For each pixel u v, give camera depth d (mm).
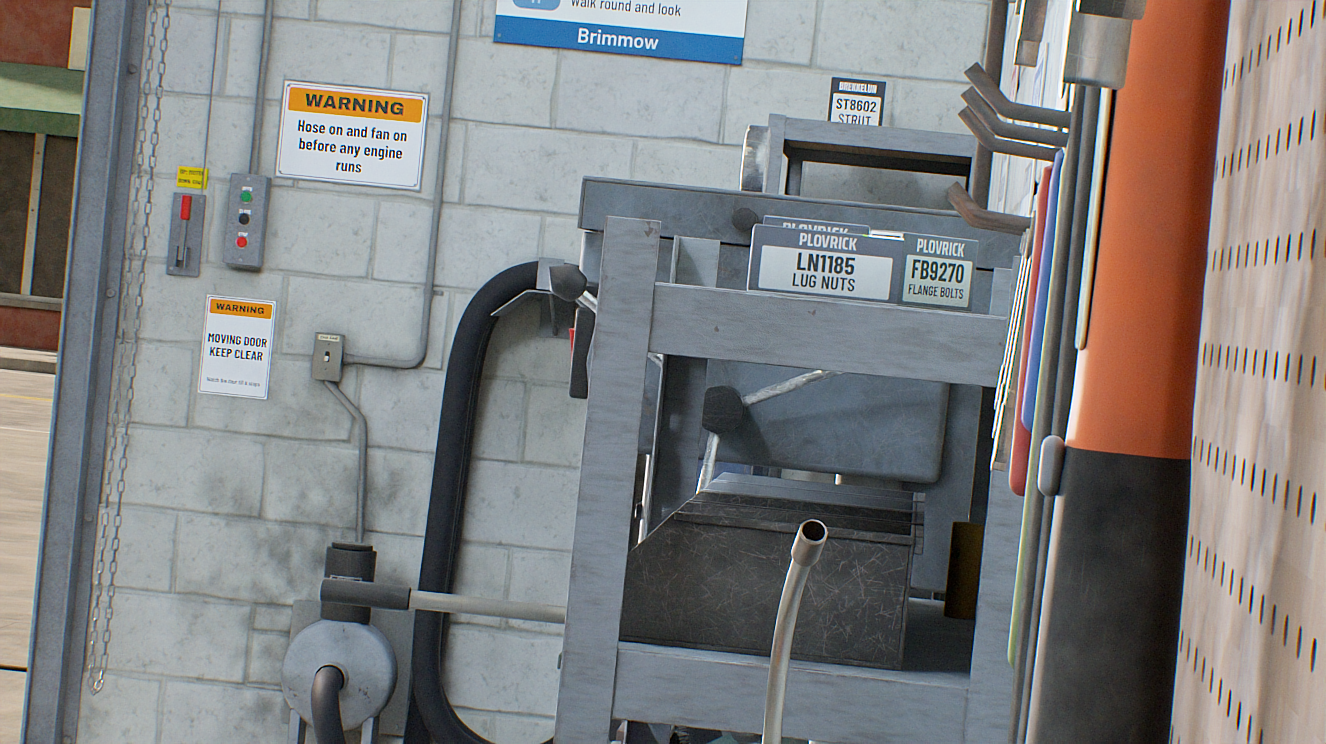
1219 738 827
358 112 8835
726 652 2418
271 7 8830
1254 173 888
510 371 8822
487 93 8813
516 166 8811
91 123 8827
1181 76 758
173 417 8888
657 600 2420
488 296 8599
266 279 8864
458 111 8820
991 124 1238
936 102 8730
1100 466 764
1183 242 760
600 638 2370
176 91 8873
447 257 8829
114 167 8848
